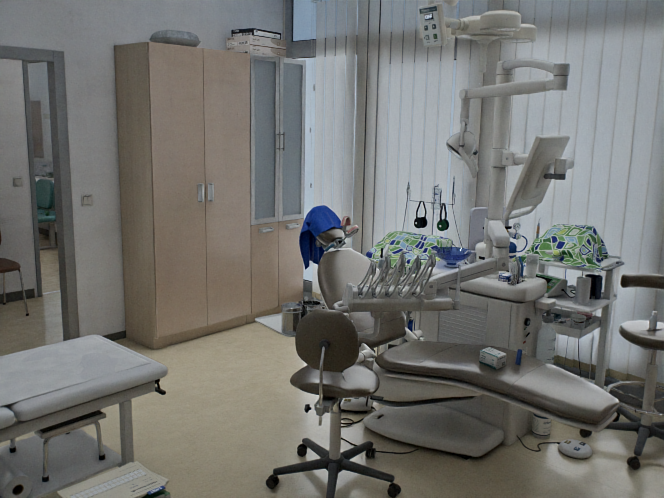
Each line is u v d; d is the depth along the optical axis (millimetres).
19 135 5826
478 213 4159
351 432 3600
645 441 3367
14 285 5980
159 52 4438
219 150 4933
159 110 4501
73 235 4628
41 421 2511
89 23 4508
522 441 3539
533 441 3541
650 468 3286
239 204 5154
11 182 5832
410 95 4873
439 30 2823
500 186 3412
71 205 4586
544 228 4301
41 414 2477
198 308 4996
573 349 4257
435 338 3709
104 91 4659
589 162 4041
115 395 2739
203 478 3109
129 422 2804
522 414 3552
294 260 5710
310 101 5773
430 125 4798
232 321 5352
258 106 5167
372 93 5118
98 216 4761
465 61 4534
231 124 4983
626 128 3876
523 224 4406
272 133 5317
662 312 3876
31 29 4228
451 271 2967
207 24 5228
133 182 4713
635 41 3783
